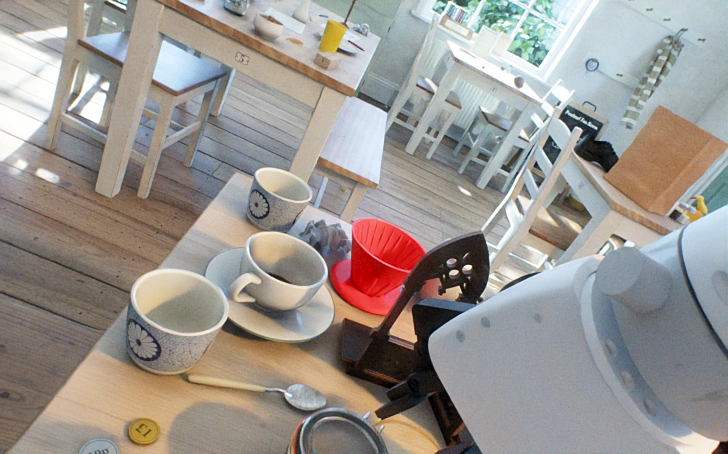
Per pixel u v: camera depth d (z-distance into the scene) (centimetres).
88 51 170.5
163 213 190.8
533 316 22.1
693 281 16.7
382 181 313.0
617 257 17.9
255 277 52.5
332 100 159.2
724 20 412.0
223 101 278.1
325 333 60.1
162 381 45.2
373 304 67.3
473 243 47.4
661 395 17.6
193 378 46.2
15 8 275.8
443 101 358.1
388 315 52.0
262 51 152.1
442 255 48.1
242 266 54.8
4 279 137.1
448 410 55.4
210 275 56.3
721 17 411.1
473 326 24.6
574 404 21.4
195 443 42.0
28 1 290.9
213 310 48.5
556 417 22.2
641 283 16.8
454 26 424.5
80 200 175.8
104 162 176.1
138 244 171.3
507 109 447.9
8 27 254.7
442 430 55.5
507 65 436.1
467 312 25.8
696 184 413.0
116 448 38.7
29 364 72.7
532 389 22.7
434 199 328.1
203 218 67.5
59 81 177.0
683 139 199.3
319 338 59.0
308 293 54.8
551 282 21.9
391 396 32.3
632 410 18.5
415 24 430.1
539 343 22.0
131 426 40.4
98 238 165.5
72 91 231.2
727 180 388.1
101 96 240.9
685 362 16.7
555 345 21.4
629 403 18.5
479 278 49.5
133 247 169.1
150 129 236.7
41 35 263.9
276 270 61.2
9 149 180.6
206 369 48.4
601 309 20.2
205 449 42.0
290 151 287.4
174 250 59.9
